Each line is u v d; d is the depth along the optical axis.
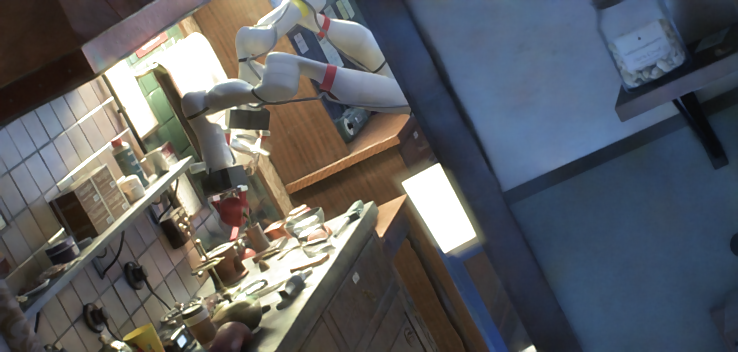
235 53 6.315
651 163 2.724
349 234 5.044
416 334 5.290
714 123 2.691
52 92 4.141
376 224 5.860
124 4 4.474
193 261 5.416
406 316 5.281
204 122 4.790
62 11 4.211
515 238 2.783
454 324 6.117
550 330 2.811
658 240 2.753
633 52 2.486
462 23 2.723
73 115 5.106
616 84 2.704
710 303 2.764
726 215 2.724
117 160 5.109
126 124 5.397
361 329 4.874
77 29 4.170
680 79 2.469
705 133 2.686
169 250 5.295
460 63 2.739
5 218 4.479
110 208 4.813
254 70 4.947
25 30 4.241
